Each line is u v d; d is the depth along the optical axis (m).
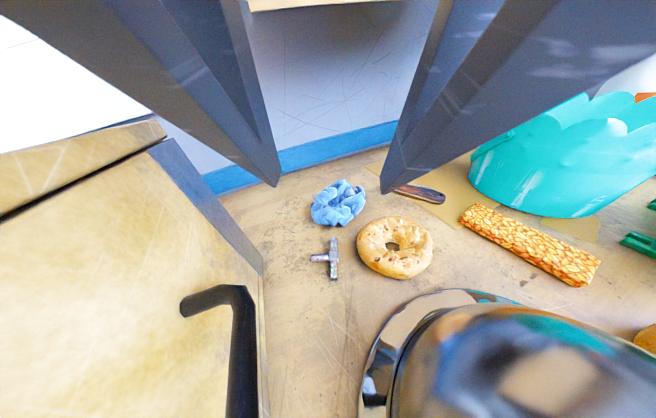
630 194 0.186
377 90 0.370
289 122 0.350
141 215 0.061
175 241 0.074
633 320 0.101
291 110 0.337
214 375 0.066
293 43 0.270
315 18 0.259
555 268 0.132
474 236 0.186
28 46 0.160
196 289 0.076
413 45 0.334
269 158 0.059
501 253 0.163
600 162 0.130
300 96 0.326
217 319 0.082
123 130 0.064
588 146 0.129
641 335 0.087
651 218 0.156
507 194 0.204
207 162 0.337
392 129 0.403
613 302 0.111
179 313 0.062
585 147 0.131
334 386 0.110
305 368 0.121
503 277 0.145
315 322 0.146
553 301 0.122
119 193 0.055
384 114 0.414
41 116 0.195
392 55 0.334
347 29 0.282
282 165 0.362
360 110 0.387
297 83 0.310
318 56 0.294
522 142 0.167
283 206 0.302
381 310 0.145
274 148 0.063
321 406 0.103
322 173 0.380
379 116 0.413
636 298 0.109
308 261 0.201
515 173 0.185
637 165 0.121
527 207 0.192
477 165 0.242
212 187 0.334
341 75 0.327
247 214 0.301
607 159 0.127
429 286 0.153
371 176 0.334
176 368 0.052
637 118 0.160
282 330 0.145
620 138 0.115
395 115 0.426
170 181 0.084
